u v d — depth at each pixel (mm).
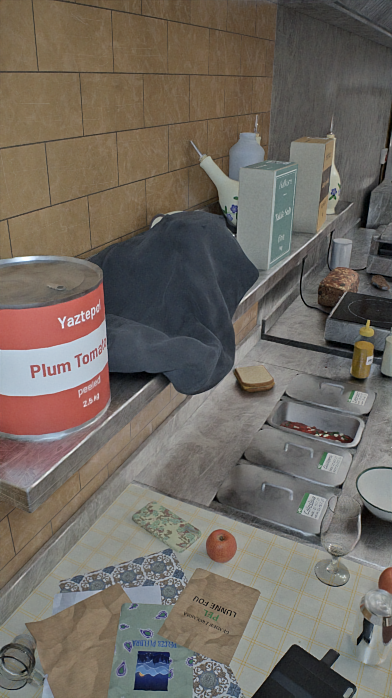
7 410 552
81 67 876
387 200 3547
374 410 1626
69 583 1052
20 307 499
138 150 1079
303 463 1383
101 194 1000
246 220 1047
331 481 1327
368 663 900
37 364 530
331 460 1394
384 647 880
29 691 860
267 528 1195
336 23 2057
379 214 3605
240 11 1358
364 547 1147
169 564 1099
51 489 530
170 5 1069
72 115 882
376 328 1930
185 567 1094
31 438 565
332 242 2980
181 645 936
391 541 1162
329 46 2147
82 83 887
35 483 506
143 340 711
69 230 939
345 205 1631
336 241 2784
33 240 864
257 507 1242
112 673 886
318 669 891
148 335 721
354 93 2728
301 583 1061
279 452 1423
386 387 1748
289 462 1386
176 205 1271
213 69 1293
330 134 1443
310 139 1312
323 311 2293
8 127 766
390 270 2676
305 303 2360
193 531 1183
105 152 983
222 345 797
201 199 1385
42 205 865
